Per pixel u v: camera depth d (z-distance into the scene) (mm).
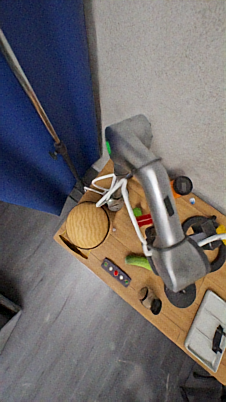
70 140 563
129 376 1139
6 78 252
